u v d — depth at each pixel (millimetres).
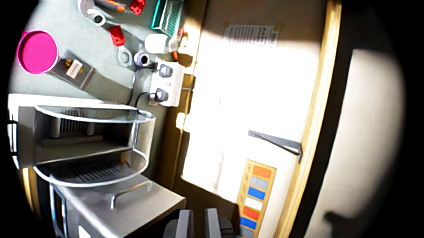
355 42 492
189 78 744
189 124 764
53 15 347
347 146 501
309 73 556
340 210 499
